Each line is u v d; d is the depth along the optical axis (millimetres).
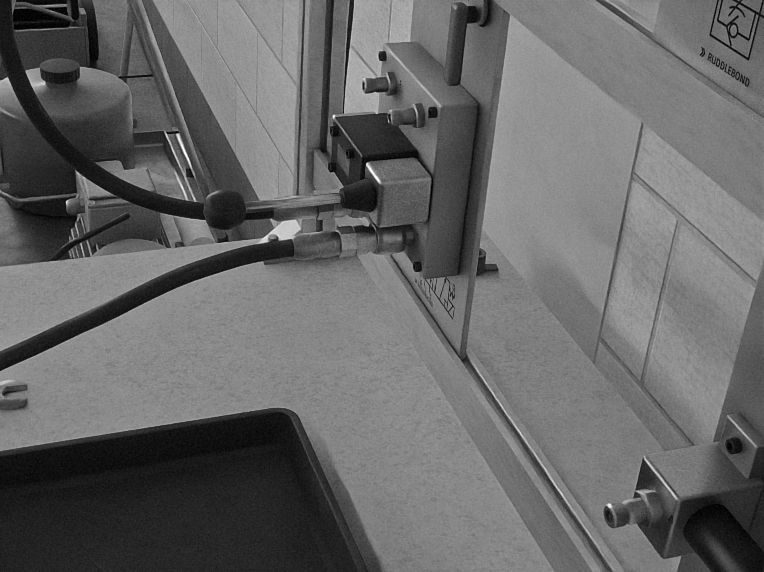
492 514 980
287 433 1016
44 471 960
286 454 1016
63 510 945
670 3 604
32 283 1227
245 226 2962
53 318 1176
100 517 941
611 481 1025
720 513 565
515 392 1124
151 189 1522
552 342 1200
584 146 1278
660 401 1199
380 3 1839
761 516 583
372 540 945
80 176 1552
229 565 906
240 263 877
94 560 901
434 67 891
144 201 903
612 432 1083
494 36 804
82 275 1247
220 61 3009
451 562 930
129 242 1494
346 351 1162
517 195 1449
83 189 1522
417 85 868
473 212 874
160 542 922
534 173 1399
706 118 574
